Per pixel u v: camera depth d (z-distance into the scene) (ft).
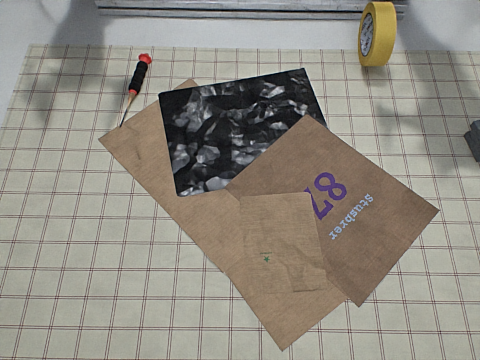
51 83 2.806
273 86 2.822
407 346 2.075
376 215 2.388
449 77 2.879
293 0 3.023
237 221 2.358
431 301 2.178
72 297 2.160
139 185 2.464
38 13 3.113
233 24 3.092
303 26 3.092
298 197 2.423
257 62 2.924
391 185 2.483
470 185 2.496
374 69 2.905
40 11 3.123
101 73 2.853
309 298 2.170
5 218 2.356
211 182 2.467
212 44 2.998
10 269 2.223
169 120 2.674
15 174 2.486
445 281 2.228
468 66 2.928
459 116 2.728
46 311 2.126
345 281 2.209
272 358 2.039
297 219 2.364
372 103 2.770
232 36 3.037
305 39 3.032
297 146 2.594
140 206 2.401
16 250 2.271
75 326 2.095
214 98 2.765
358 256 2.275
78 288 2.182
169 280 2.206
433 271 2.252
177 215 2.369
